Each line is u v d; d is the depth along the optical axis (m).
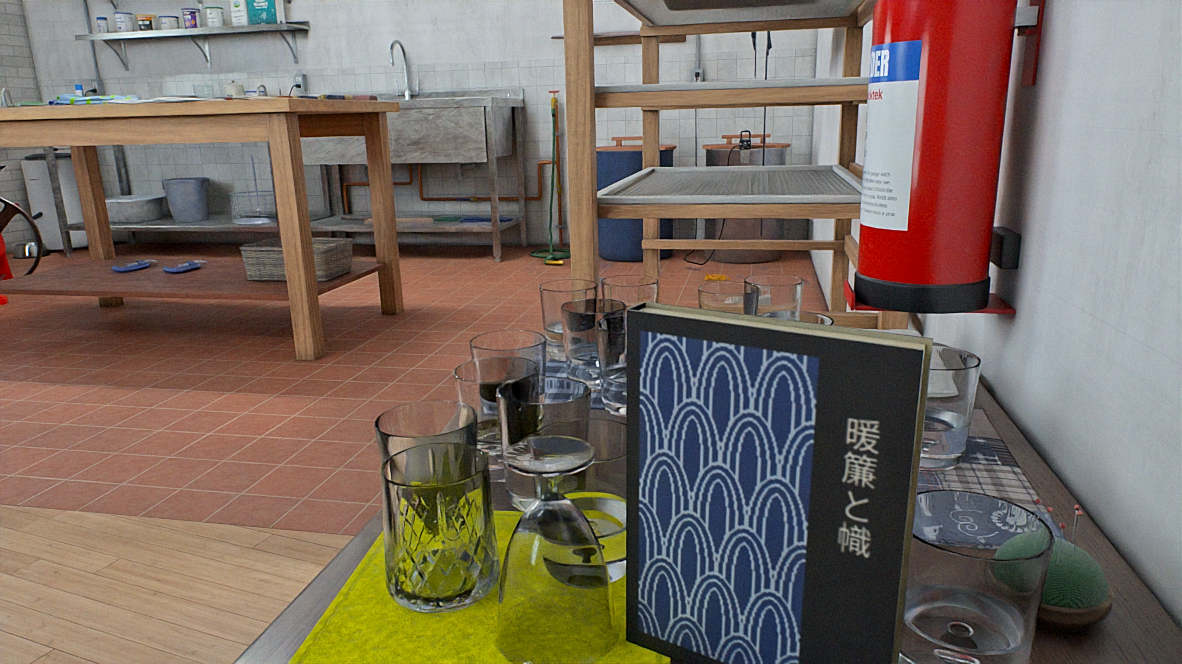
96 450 2.010
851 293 0.946
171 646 1.243
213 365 2.701
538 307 3.410
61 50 5.423
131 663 1.206
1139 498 0.608
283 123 2.527
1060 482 0.723
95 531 1.605
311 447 1.993
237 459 1.933
